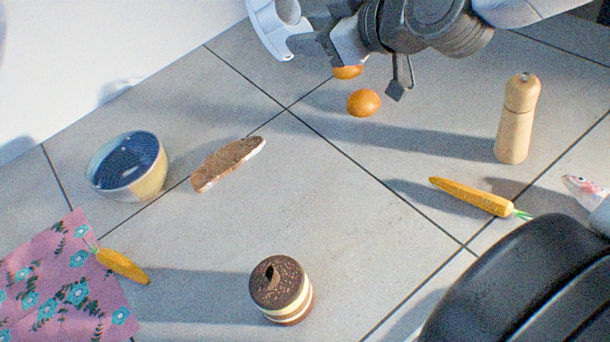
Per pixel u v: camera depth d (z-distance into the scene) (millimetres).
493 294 192
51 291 803
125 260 779
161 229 839
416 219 731
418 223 725
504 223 691
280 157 890
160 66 1193
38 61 1005
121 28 1078
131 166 933
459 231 700
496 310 189
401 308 643
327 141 889
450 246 687
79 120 1131
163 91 1130
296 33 594
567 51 900
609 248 206
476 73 918
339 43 510
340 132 897
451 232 702
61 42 1014
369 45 509
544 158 751
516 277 191
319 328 651
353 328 640
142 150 928
